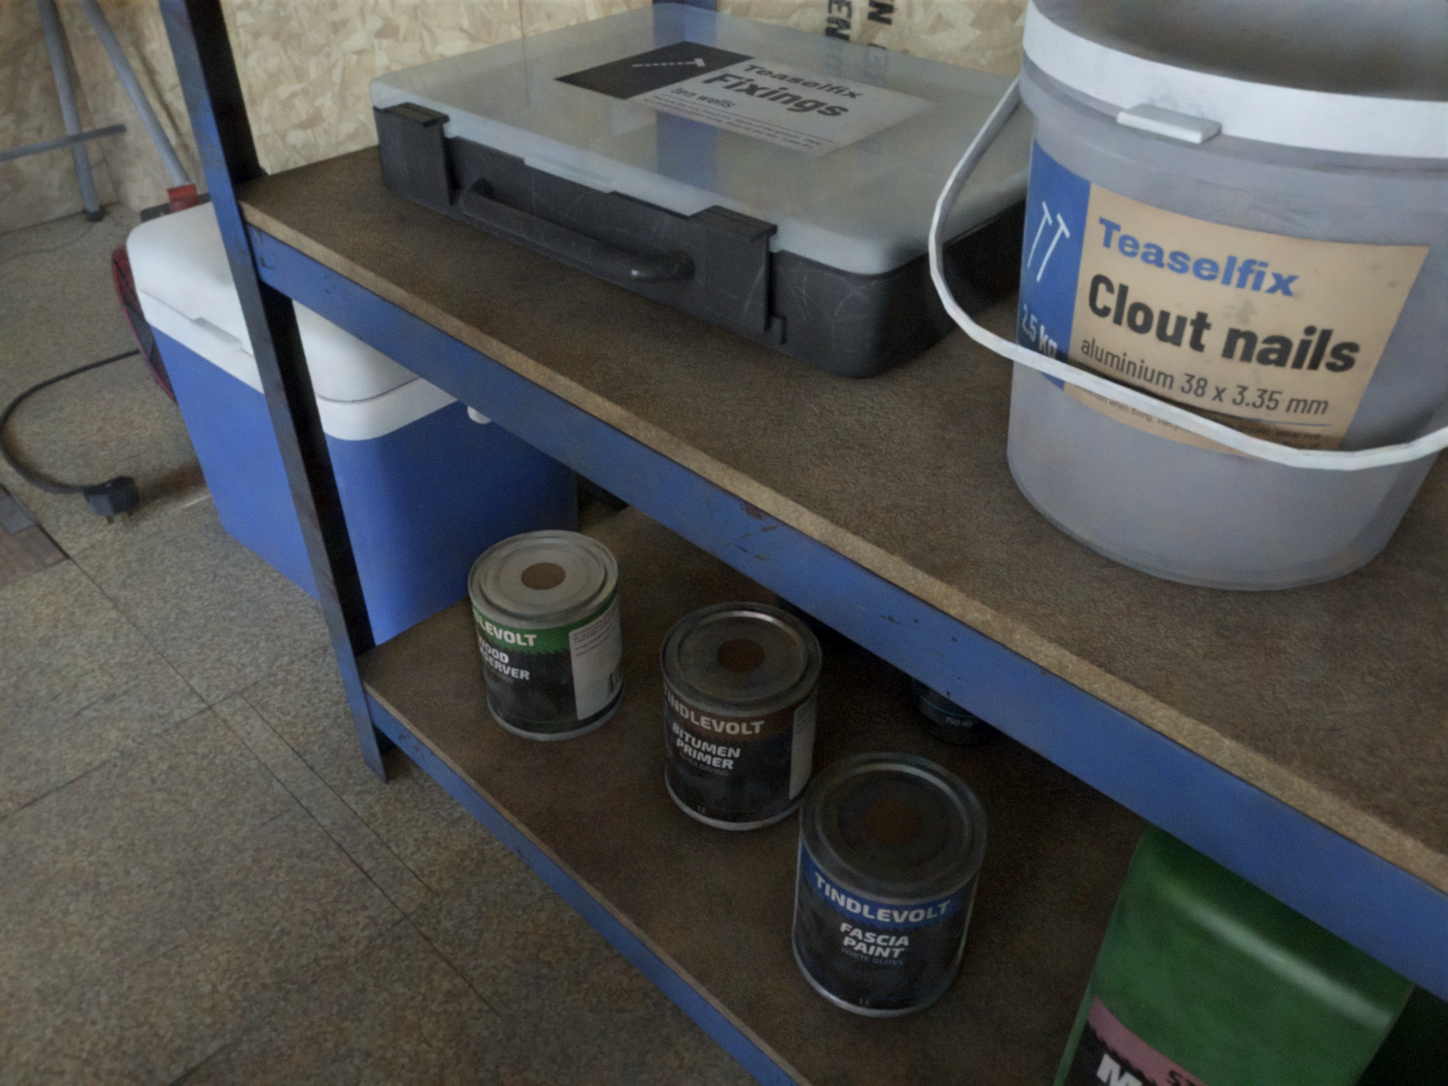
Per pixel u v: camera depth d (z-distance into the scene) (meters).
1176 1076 0.552
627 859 0.791
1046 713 0.400
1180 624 0.391
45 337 1.643
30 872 0.926
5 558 1.244
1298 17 0.359
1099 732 0.386
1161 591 0.405
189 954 0.869
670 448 0.488
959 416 0.496
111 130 1.726
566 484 1.171
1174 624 0.391
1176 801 0.376
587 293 0.589
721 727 0.751
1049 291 0.385
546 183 0.590
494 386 0.570
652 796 0.835
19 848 0.945
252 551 1.255
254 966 0.861
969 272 0.539
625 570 1.038
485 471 1.074
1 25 1.802
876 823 0.671
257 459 1.107
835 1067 0.676
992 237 0.542
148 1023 0.825
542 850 0.809
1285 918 0.483
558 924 0.890
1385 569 0.414
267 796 0.989
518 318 0.567
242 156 0.707
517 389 0.556
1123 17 0.358
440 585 1.094
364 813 0.975
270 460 1.085
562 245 0.565
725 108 0.616
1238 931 0.488
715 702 0.750
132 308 1.378
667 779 0.840
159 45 1.633
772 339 0.528
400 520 1.022
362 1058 0.805
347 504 1.013
